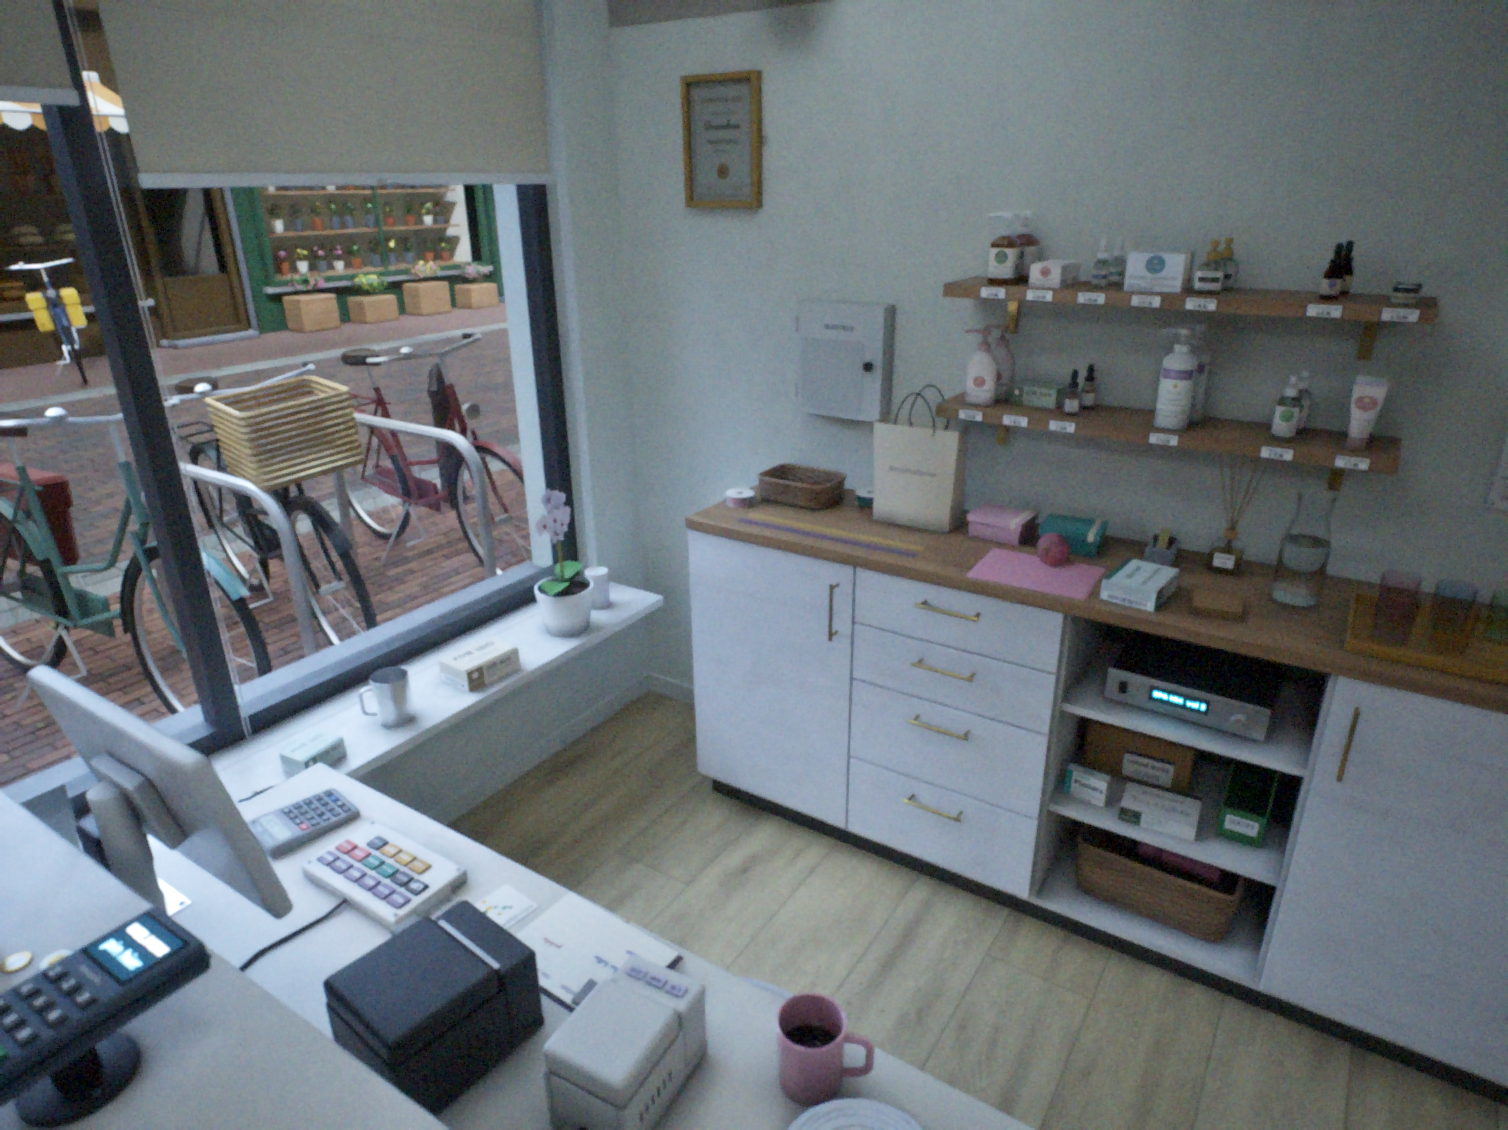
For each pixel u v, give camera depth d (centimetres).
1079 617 207.6
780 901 242.3
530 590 294.5
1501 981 174.8
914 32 220.5
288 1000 119.6
